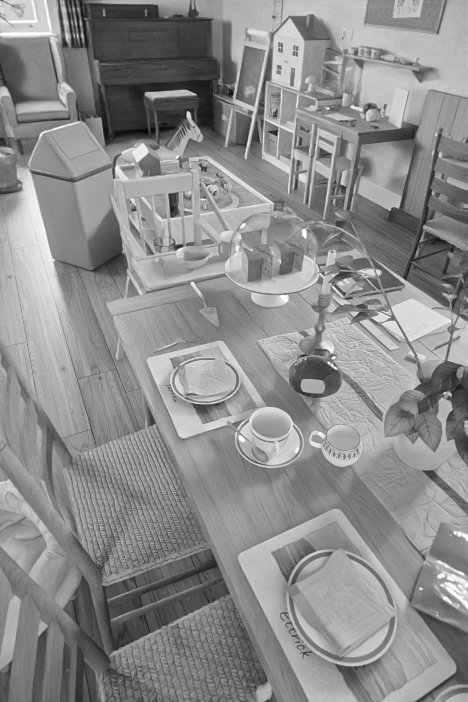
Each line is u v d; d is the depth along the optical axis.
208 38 5.648
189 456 0.950
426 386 0.604
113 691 0.889
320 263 1.626
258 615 0.713
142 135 5.861
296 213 3.942
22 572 0.650
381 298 1.450
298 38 4.137
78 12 5.140
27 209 3.897
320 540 0.806
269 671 0.658
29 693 0.614
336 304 1.417
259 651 0.685
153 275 1.550
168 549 1.117
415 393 0.578
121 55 5.366
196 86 5.900
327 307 1.153
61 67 5.139
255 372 1.161
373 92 3.894
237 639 0.962
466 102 3.018
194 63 5.519
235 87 5.168
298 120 3.893
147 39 5.372
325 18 4.202
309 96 4.121
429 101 3.273
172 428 1.009
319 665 0.657
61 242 3.043
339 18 4.042
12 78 5.190
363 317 0.813
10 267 3.105
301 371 1.041
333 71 4.110
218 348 1.226
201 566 1.214
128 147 5.422
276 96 4.799
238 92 5.137
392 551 0.798
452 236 2.571
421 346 1.259
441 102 3.187
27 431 1.035
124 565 1.083
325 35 4.143
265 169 4.872
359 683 0.641
